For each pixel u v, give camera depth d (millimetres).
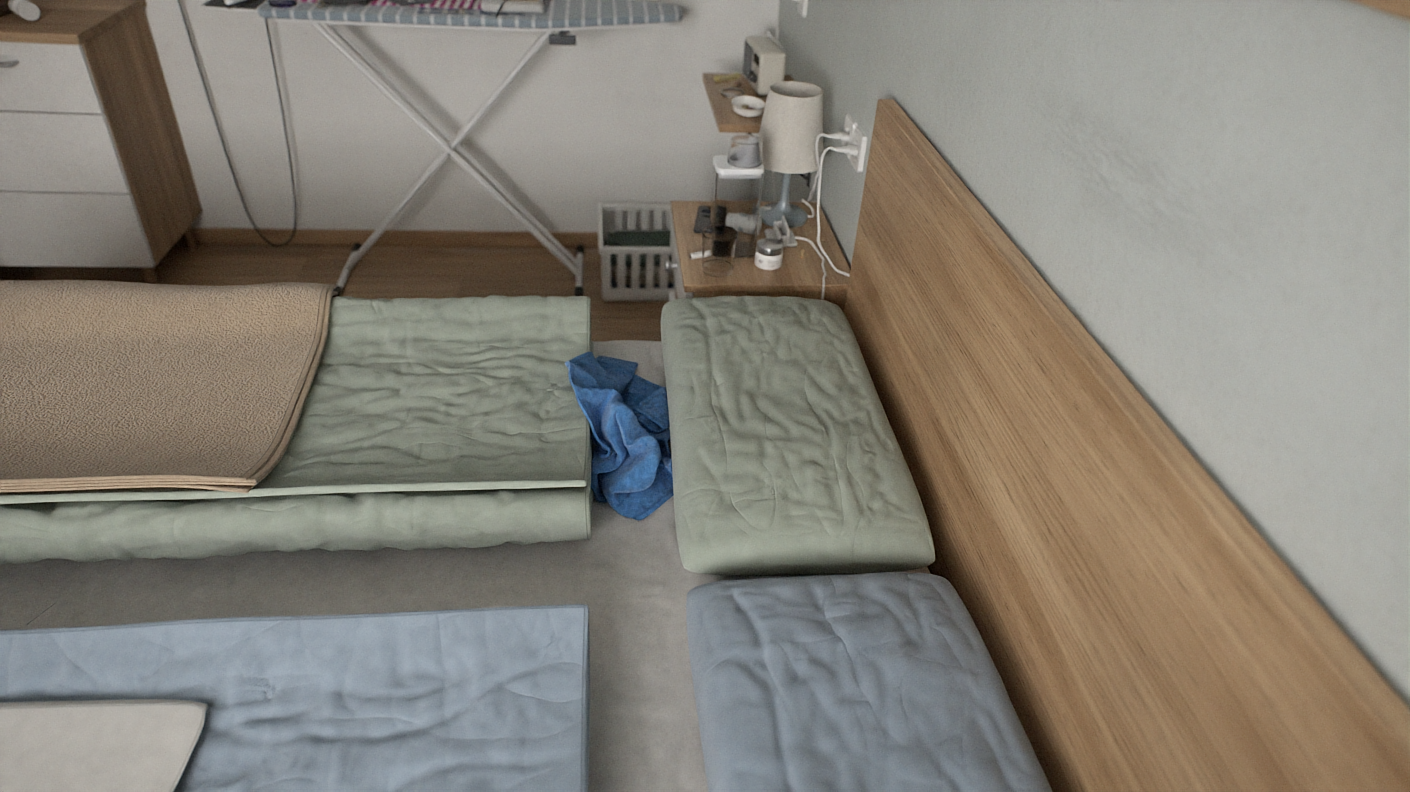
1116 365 1057
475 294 3078
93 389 1503
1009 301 1226
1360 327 723
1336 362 746
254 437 1421
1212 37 891
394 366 1654
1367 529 720
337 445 1466
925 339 1545
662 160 3257
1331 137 750
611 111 3142
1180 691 878
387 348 1694
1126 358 1037
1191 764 864
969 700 1092
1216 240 886
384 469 1393
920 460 1577
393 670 1101
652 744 1165
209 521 1297
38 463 1324
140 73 2802
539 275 3210
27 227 2751
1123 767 976
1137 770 951
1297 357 787
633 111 3149
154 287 1704
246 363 1584
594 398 1587
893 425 1720
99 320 1636
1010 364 1225
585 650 1129
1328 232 753
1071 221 1154
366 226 3296
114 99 2651
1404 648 690
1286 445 800
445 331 1716
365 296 3029
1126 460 959
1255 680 778
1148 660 927
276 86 2999
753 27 3030
